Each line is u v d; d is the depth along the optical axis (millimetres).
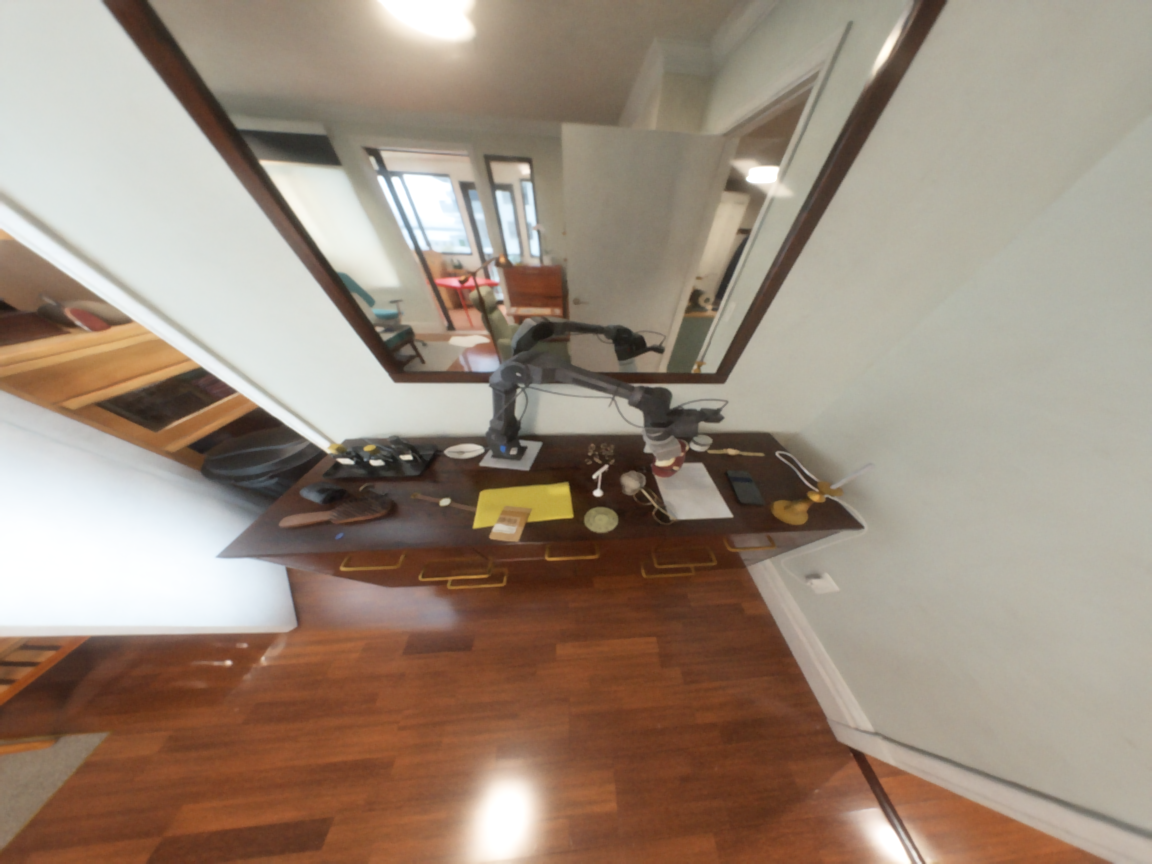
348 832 711
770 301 561
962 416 585
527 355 494
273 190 387
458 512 646
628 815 749
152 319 528
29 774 766
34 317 891
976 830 750
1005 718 539
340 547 565
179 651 995
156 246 444
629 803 764
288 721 866
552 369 472
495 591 1203
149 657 979
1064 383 462
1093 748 446
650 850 707
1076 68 348
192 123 343
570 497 693
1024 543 509
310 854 685
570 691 948
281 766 794
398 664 989
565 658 1021
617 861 693
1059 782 480
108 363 977
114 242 436
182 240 439
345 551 559
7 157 357
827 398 862
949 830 748
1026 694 512
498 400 588
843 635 868
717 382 744
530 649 1039
